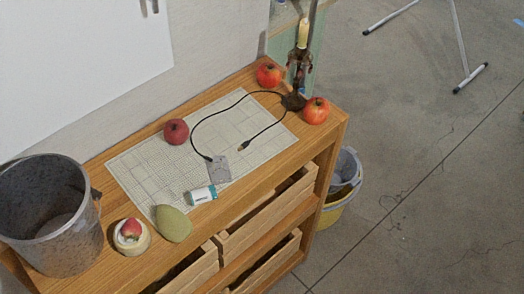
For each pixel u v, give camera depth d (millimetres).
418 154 2300
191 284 1236
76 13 676
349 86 2587
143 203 1034
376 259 1940
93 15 700
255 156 1126
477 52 2822
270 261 1641
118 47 775
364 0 3122
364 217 2066
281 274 1786
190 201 1034
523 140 2382
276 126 1188
